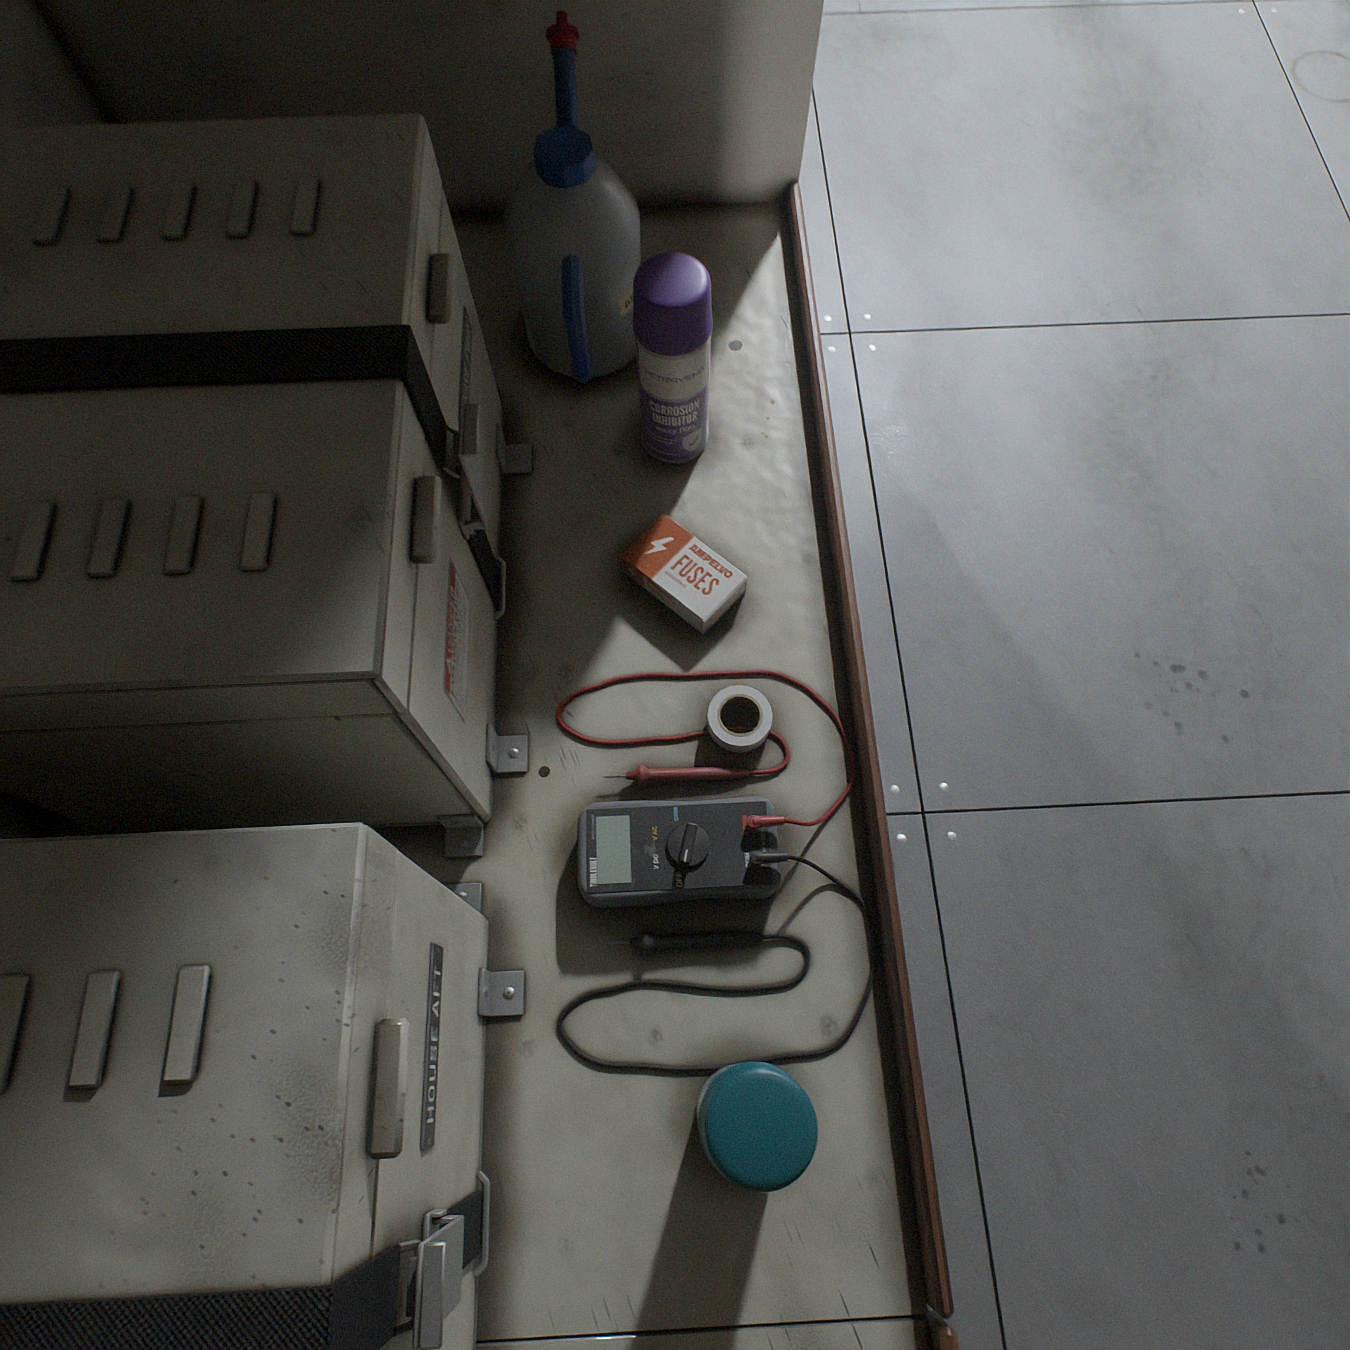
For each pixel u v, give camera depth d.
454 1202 0.589
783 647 0.834
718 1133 0.501
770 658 0.830
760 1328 0.638
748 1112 0.505
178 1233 0.382
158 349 0.555
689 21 0.860
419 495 0.563
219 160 0.620
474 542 0.734
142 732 0.537
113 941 0.427
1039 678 1.255
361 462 0.528
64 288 0.577
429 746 0.587
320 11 0.836
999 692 1.247
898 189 1.605
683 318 0.738
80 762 0.580
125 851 0.443
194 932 0.428
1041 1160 1.033
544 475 0.904
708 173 1.008
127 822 0.714
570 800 0.780
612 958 0.731
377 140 0.628
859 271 1.533
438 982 0.566
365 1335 0.407
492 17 0.848
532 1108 0.690
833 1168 0.675
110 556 0.500
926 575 1.315
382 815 0.732
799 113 0.950
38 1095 0.402
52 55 0.838
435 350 0.643
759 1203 0.667
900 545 1.334
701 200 1.040
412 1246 0.465
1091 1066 1.070
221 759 0.588
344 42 0.862
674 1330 0.639
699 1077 0.698
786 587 0.858
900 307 1.504
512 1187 0.670
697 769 0.780
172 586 0.497
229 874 0.439
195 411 0.541
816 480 0.903
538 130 0.953
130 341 0.558
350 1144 0.409
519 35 0.864
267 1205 0.386
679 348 0.765
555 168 0.763
